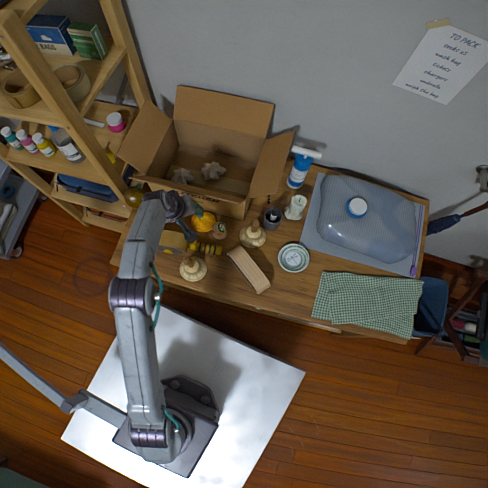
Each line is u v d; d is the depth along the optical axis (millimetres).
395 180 1141
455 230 1342
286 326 1730
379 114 850
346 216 1016
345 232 1005
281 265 1040
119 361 943
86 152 812
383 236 1001
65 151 947
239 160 1157
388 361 1686
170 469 675
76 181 1300
